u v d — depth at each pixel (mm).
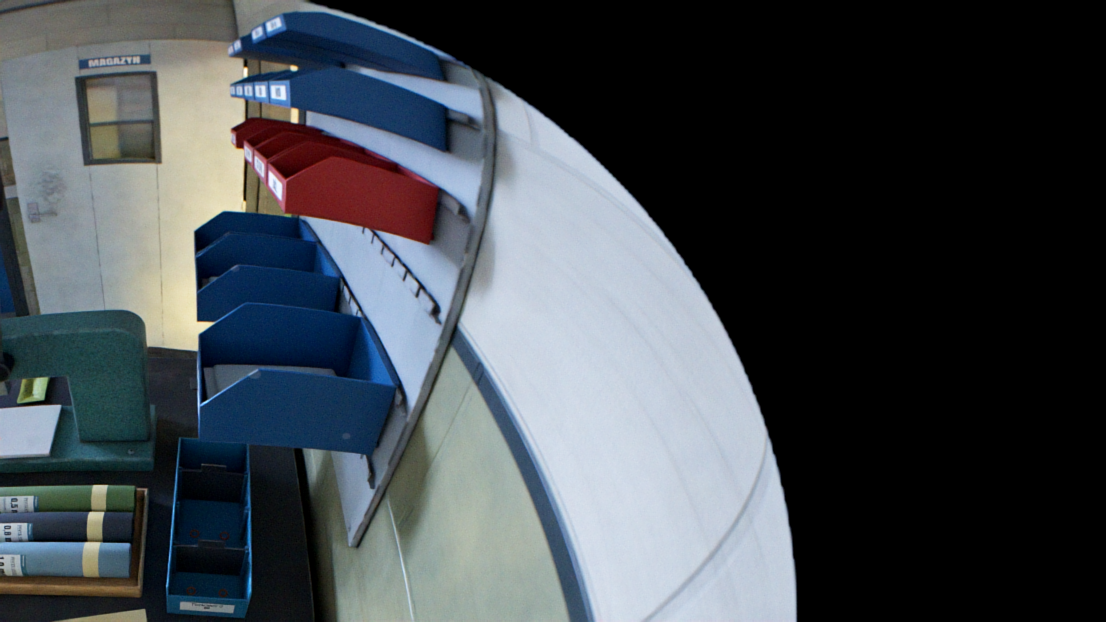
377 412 470
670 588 125
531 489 258
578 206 75
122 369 765
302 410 486
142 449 918
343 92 144
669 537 122
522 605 279
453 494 379
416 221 263
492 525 317
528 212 138
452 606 389
